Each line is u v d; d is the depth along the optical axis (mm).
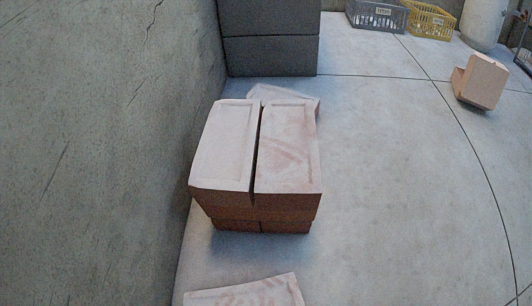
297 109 512
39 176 150
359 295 384
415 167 618
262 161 413
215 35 809
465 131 696
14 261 81
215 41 813
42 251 126
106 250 238
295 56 917
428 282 362
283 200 382
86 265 189
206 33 709
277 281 375
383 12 1262
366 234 495
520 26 1226
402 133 723
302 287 418
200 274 446
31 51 136
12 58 111
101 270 214
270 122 485
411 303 336
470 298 280
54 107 179
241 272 452
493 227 401
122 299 234
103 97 270
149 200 383
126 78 324
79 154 219
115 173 292
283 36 859
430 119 760
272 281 376
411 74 984
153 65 408
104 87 271
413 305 330
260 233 525
